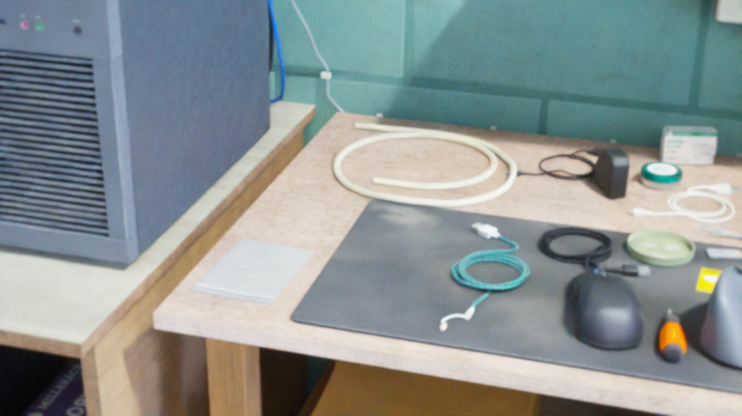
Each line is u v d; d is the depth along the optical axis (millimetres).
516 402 1257
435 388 1280
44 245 1180
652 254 1213
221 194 1354
